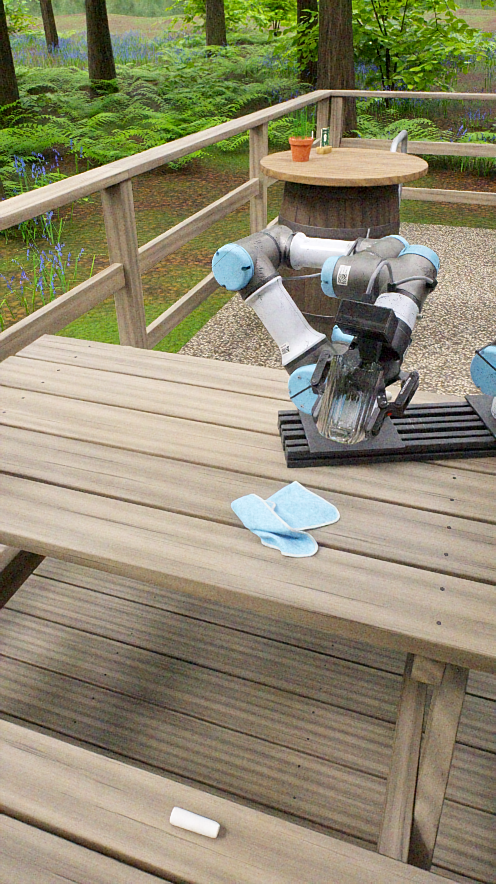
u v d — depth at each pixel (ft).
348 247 3.348
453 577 3.148
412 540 3.377
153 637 5.823
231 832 3.052
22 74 43.979
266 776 4.740
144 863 2.959
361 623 2.919
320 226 9.507
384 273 2.900
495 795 4.615
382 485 3.781
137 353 5.330
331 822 4.464
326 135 10.337
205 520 3.520
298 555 3.269
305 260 3.508
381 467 3.935
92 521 3.517
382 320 2.418
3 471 3.941
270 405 4.587
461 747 4.923
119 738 4.999
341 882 2.871
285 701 5.266
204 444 4.161
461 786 4.671
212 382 4.890
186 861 2.947
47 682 5.429
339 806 4.555
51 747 3.416
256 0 75.244
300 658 5.622
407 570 3.189
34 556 5.086
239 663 5.581
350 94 16.348
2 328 11.362
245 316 12.269
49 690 5.363
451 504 3.628
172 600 6.197
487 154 16.169
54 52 67.741
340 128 16.912
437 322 11.978
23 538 3.433
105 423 4.388
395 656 5.635
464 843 4.345
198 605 6.142
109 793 3.210
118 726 5.084
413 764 3.462
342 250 3.364
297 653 5.667
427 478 3.838
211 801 3.174
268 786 4.677
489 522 3.525
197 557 3.275
